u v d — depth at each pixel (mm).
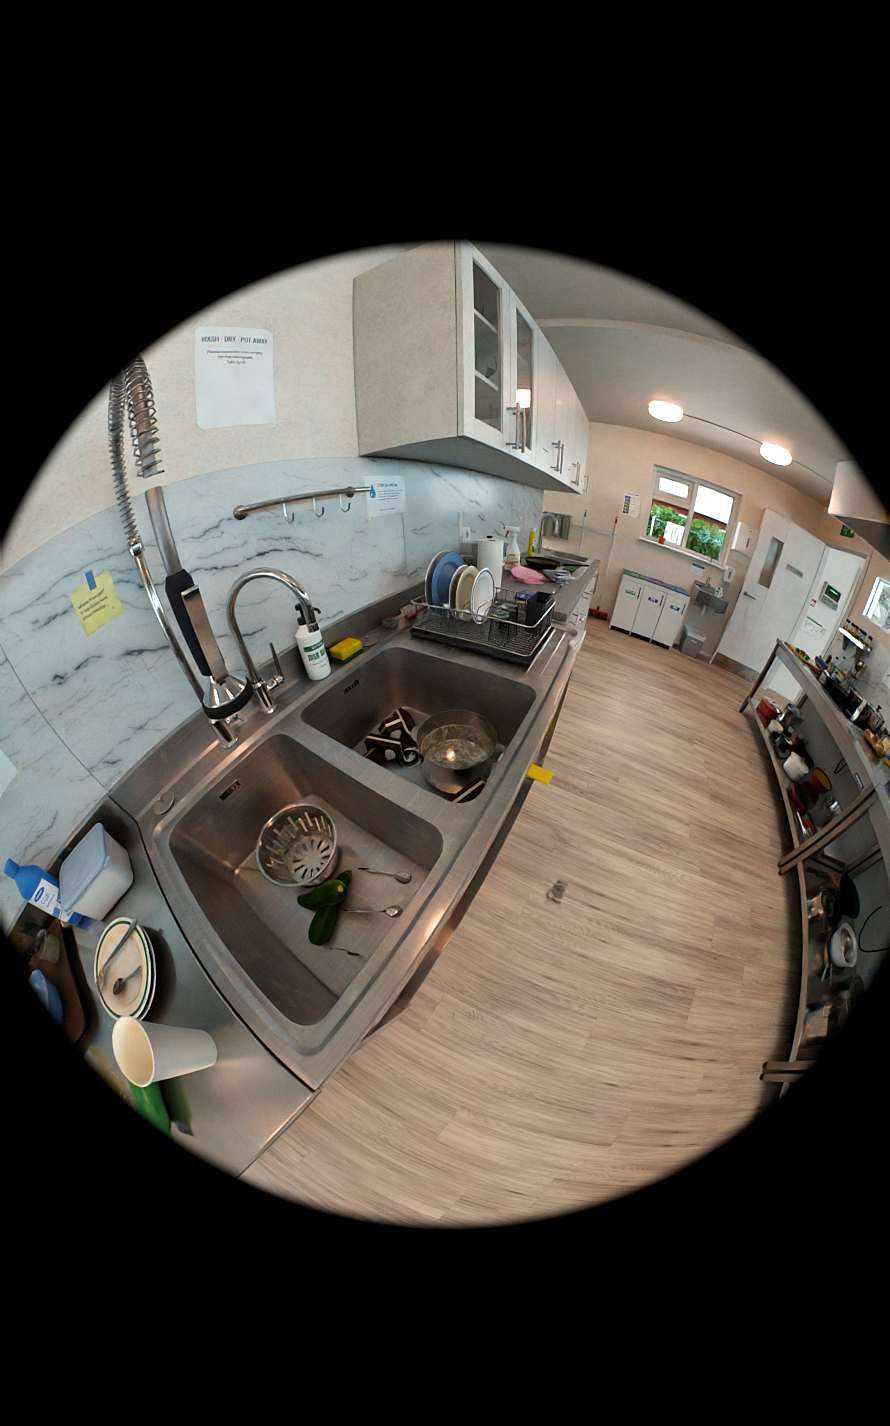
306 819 673
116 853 300
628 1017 670
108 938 198
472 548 1246
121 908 265
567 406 884
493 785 528
